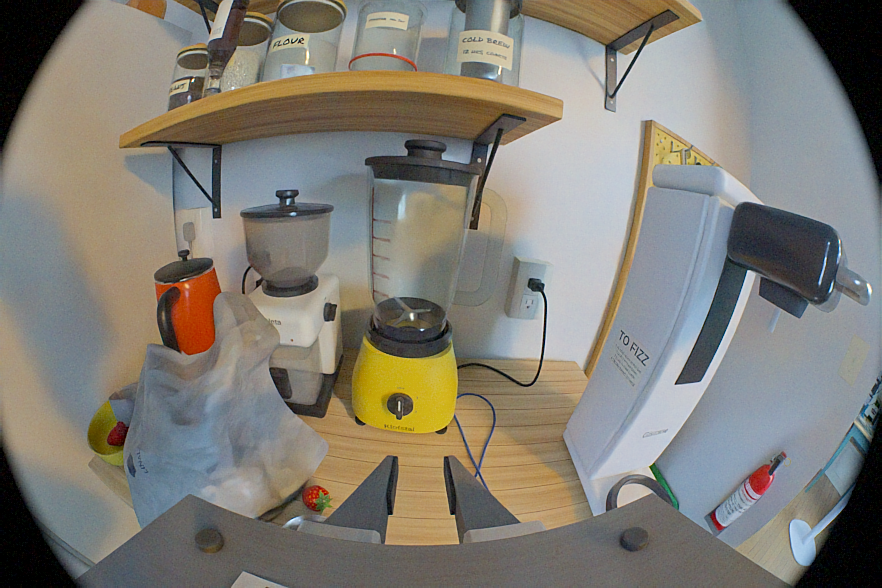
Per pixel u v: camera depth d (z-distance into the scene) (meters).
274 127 0.341
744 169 0.412
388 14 0.220
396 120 0.340
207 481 0.165
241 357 0.226
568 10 0.271
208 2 0.171
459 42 0.244
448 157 0.454
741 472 0.353
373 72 0.204
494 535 0.052
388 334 0.348
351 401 0.430
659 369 0.209
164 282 0.269
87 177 0.153
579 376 0.552
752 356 0.441
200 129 0.254
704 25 0.235
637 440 0.247
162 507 0.120
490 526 0.058
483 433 0.397
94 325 0.211
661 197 0.215
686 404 0.229
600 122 0.417
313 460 0.296
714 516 0.345
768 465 0.248
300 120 0.317
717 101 0.344
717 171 0.134
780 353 0.330
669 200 0.203
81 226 0.165
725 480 0.403
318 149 0.436
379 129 0.408
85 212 0.168
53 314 0.117
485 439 0.386
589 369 0.632
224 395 0.197
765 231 0.098
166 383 0.178
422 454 0.351
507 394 0.489
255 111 0.237
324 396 0.396
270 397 0.295
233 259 0.510
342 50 0.357
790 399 0.259
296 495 0.247
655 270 0.230
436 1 0.318
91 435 0.133
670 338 0.200
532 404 0.466
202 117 0.206
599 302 0.575
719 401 0.544
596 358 0.609
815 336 0.206
